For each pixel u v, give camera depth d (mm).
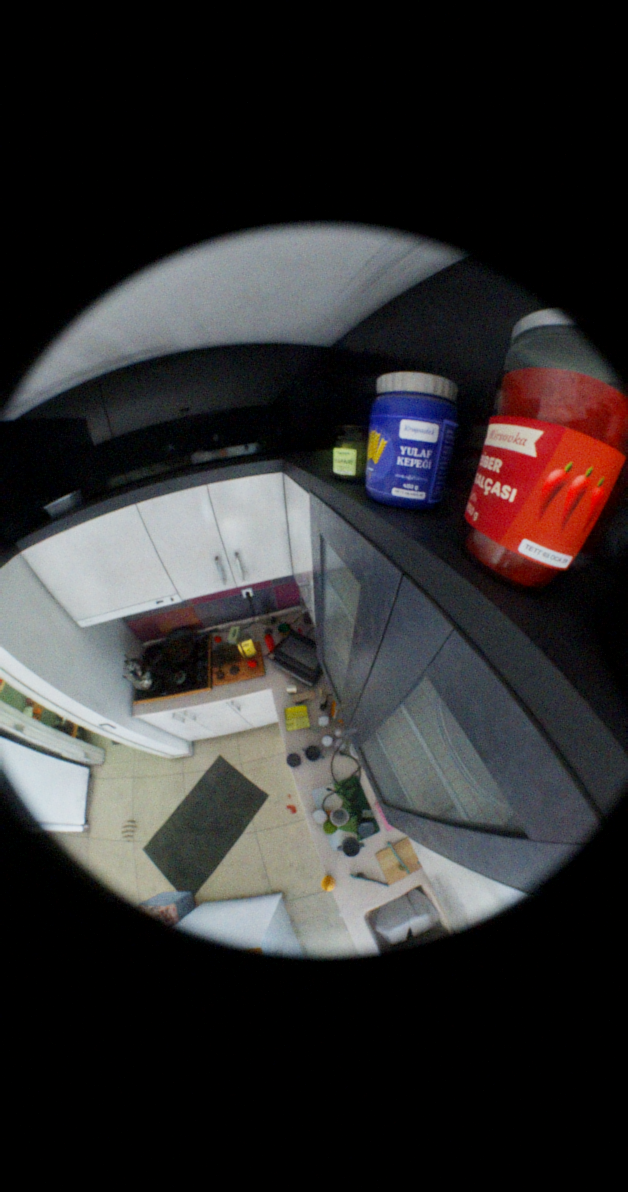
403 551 212
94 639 859
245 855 902
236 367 625
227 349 558
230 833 1019
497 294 119
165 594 884
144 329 280
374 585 284
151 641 1376
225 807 1177
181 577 866
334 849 568
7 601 357
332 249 142
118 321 198
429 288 203
